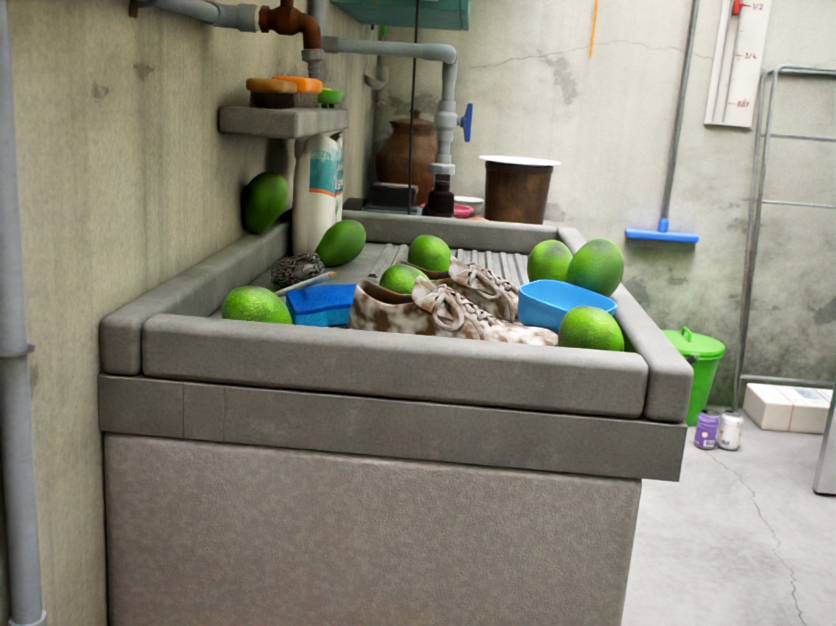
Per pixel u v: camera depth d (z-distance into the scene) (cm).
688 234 283.0
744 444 266.3
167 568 81.4
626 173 281.9
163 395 76.8
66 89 66.6
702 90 273.7
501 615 80.6
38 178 63.3
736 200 282.0
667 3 267.5
